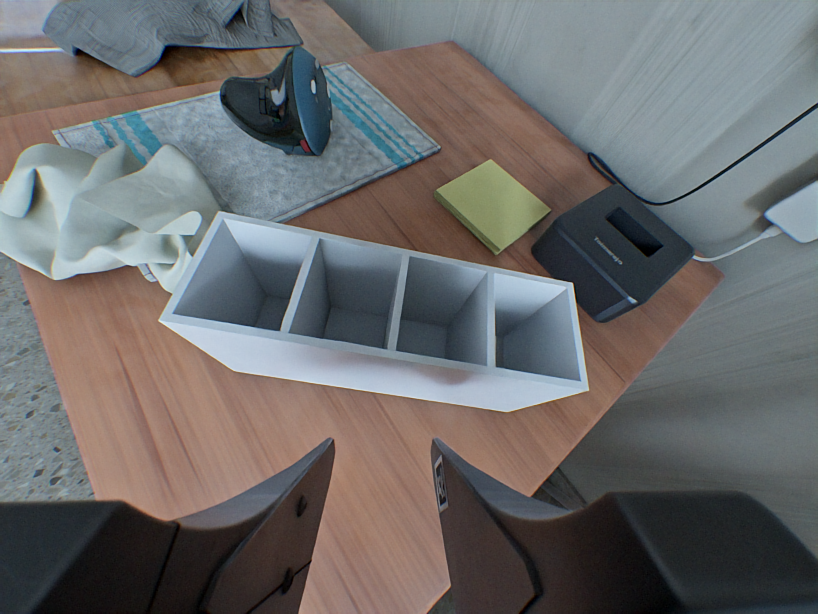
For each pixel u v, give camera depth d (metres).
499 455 0.206
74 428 0.173
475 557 0.078
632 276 0.240
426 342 0.227
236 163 0.272
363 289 0.197
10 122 0.253
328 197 0.273
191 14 0.346
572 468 0.798
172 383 0.190
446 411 0.213
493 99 0.402
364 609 0.160
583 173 0.365
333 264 0.174
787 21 0.238
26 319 0.849
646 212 0.280
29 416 0.756
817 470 0.366
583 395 0.237
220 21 0.372
